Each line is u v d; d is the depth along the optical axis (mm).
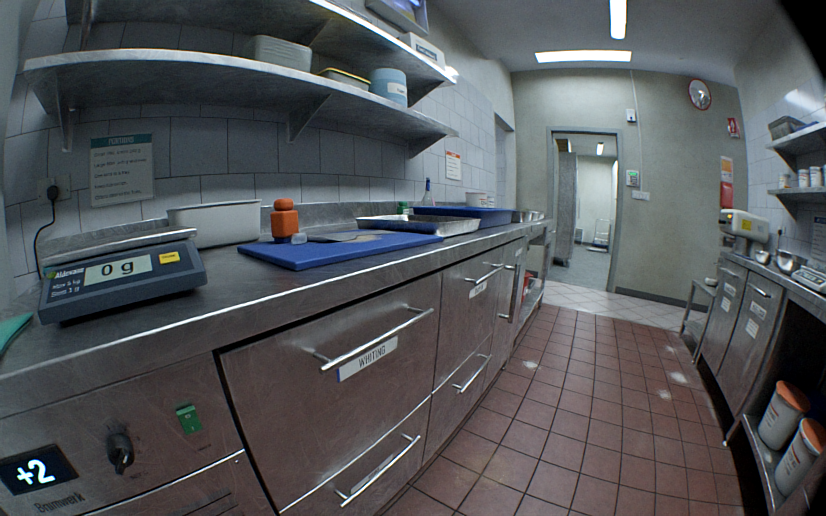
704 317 1690
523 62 2612
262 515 335
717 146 1260
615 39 1216
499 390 1389
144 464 203
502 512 692
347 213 1261
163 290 271
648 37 940
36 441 110
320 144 1103
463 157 2088
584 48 1568
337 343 401
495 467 901
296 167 1045
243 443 334
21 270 384
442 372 713
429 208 1025
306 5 614
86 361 158
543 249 3374
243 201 697
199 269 302
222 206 661
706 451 484
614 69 1968
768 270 355
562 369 1481
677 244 2013
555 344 1791
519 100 3039
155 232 338
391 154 1443
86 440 156
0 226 269
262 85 663
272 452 339
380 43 898
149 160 639
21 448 93
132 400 199
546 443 961
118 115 527
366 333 446
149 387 213
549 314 2323
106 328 200
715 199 1477
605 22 1070
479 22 1662
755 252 505
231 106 786
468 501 769
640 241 2391
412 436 665
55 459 121
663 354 1345
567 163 3684
